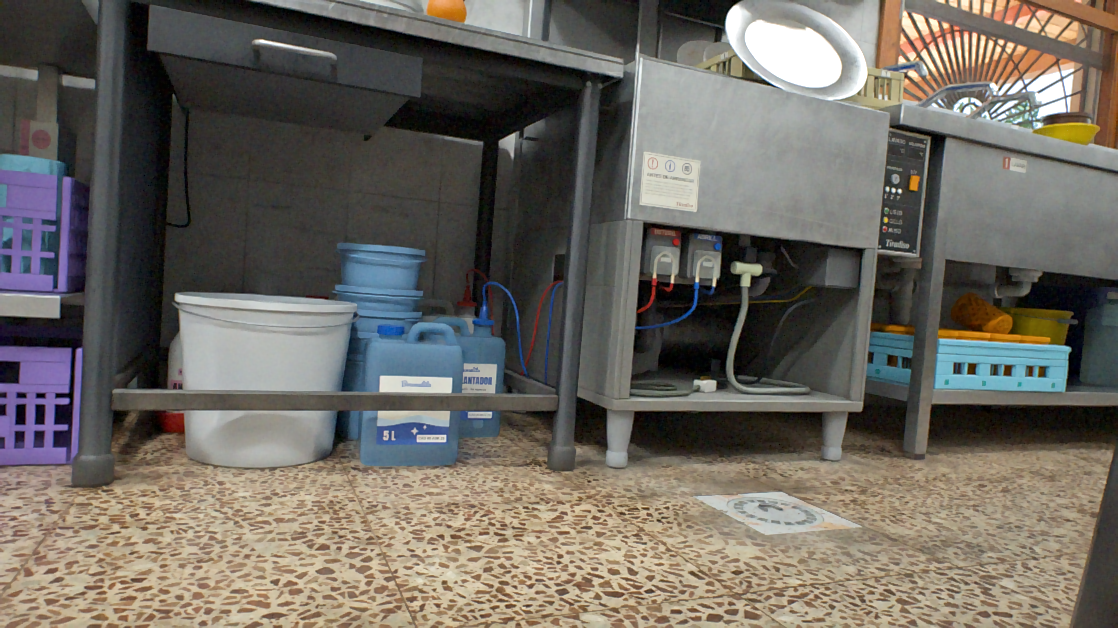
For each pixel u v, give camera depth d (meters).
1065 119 1.990
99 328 1.117
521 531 1.073
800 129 1.588
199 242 1.830
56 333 1.543
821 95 1.630
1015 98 2.441
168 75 1.277
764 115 1.548
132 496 1.097
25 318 1.698
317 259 1.943
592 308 1.564
